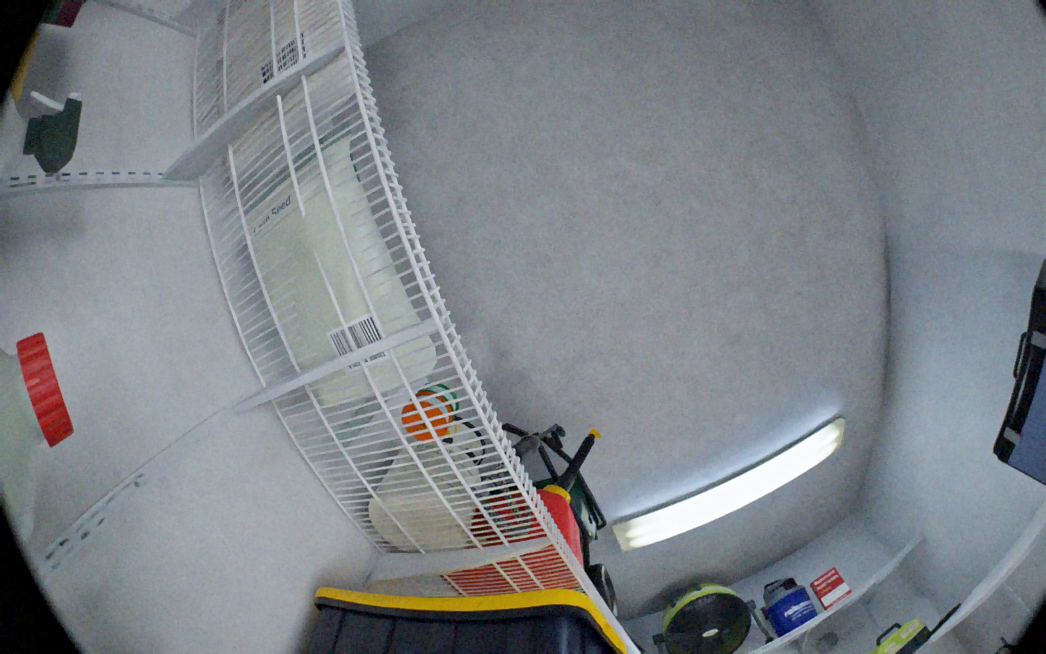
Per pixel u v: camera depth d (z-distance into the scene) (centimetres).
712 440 110.8
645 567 130.0
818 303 98.3
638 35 78.9
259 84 30.4
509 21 78.1
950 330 62.2
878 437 113.8
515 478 38.9
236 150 33.8
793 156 86.4
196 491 21.6
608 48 80.4
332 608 25.9
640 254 95.2
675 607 117.3
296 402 48.4
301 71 28.5
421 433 42.0
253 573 23.1
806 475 118.7
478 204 92.1
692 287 97.4
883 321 100.1
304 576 31.1
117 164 15.2
